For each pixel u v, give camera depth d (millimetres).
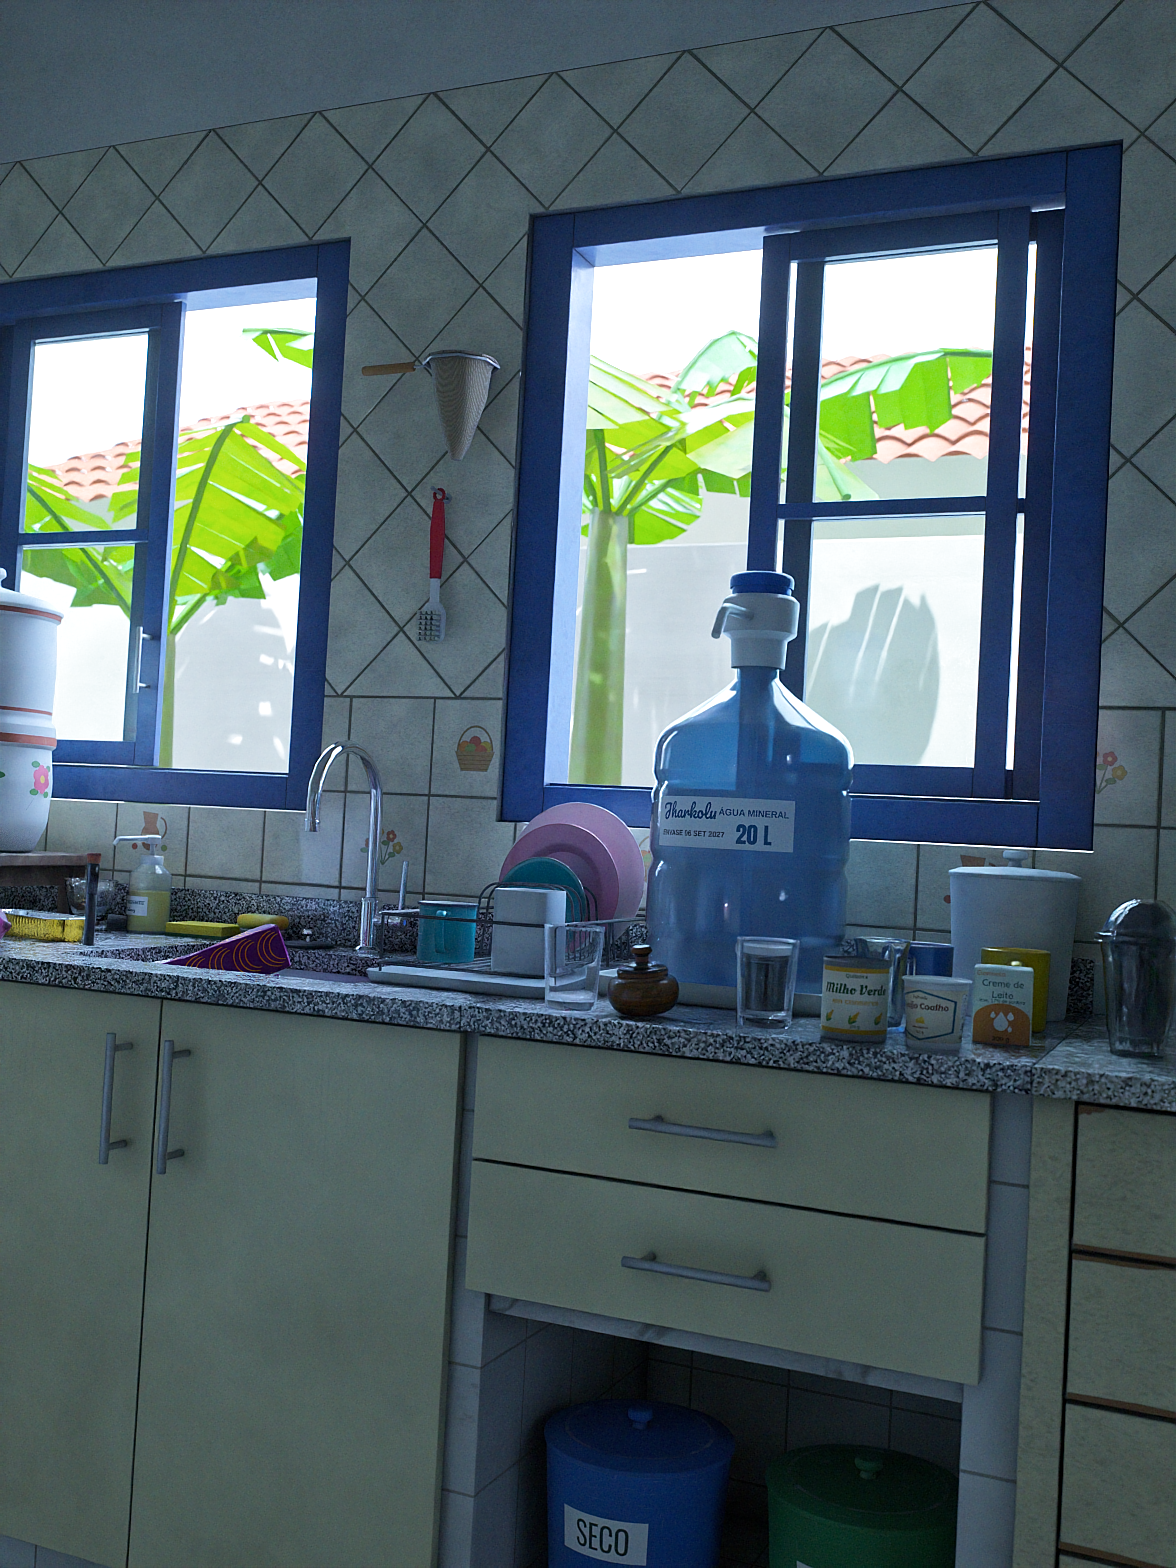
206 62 2812
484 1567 1855
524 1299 1785
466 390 2439
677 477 4726
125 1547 1994
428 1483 1823
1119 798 2112
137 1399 2002
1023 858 2026
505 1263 1797
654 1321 1720
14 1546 2129
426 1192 1843
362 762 2442
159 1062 2011
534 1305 1811
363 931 2460
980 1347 1583
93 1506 2018
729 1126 1697
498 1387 1872
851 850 2258
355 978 2392
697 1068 1715
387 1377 1852
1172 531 2101
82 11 2937
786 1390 2247
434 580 2529
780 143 2356
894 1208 1620
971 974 1992
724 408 4003
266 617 5968
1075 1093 1528
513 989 1928
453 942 2039
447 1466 1835
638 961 1794
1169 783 2087
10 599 2566
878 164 2292
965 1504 1594
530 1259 1785
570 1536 1857
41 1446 2057
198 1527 1950
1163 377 2116
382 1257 1863
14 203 2979
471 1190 1820
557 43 2523
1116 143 2174
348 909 2575
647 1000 1761
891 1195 1622
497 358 2535
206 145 2798
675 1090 1724
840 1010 1667
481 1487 1840
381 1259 1864
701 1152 1708
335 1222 1892
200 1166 1977
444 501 2561
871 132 2299
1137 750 2105
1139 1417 1511
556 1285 1770
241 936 2181
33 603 2595
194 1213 1977
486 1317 1833
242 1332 1938
